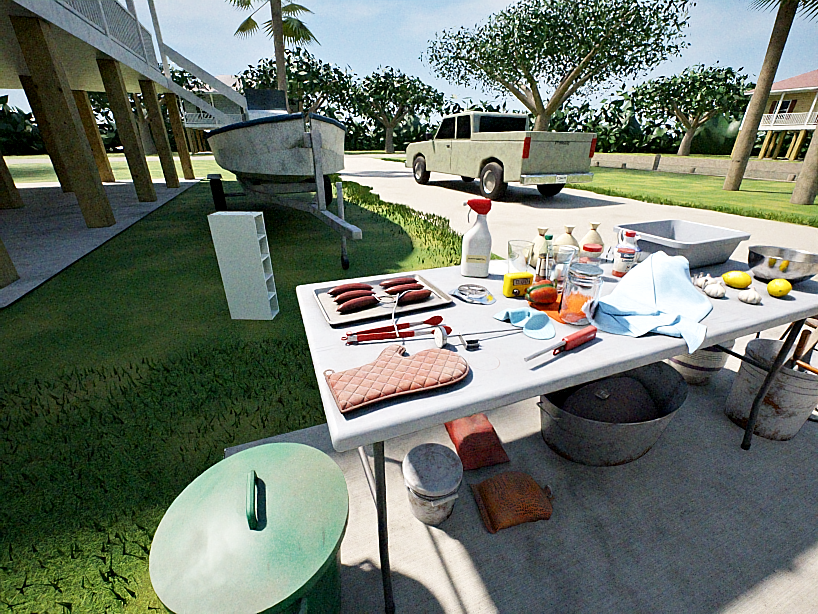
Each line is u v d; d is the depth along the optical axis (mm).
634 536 1179
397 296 1070
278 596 648
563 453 1458
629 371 1739
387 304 1090
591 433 1329
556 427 1415
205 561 681
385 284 1192
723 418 1689
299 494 803
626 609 991
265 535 718
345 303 1028
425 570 1084
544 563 1103
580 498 1307
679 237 1676
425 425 669
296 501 787
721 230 1526
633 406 1477
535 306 1076
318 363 803
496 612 986
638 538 1173
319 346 868
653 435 1382
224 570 668
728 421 1670
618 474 1402
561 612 986
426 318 1008
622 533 1188
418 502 1179
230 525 734
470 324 976
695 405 1773
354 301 1038
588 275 890
